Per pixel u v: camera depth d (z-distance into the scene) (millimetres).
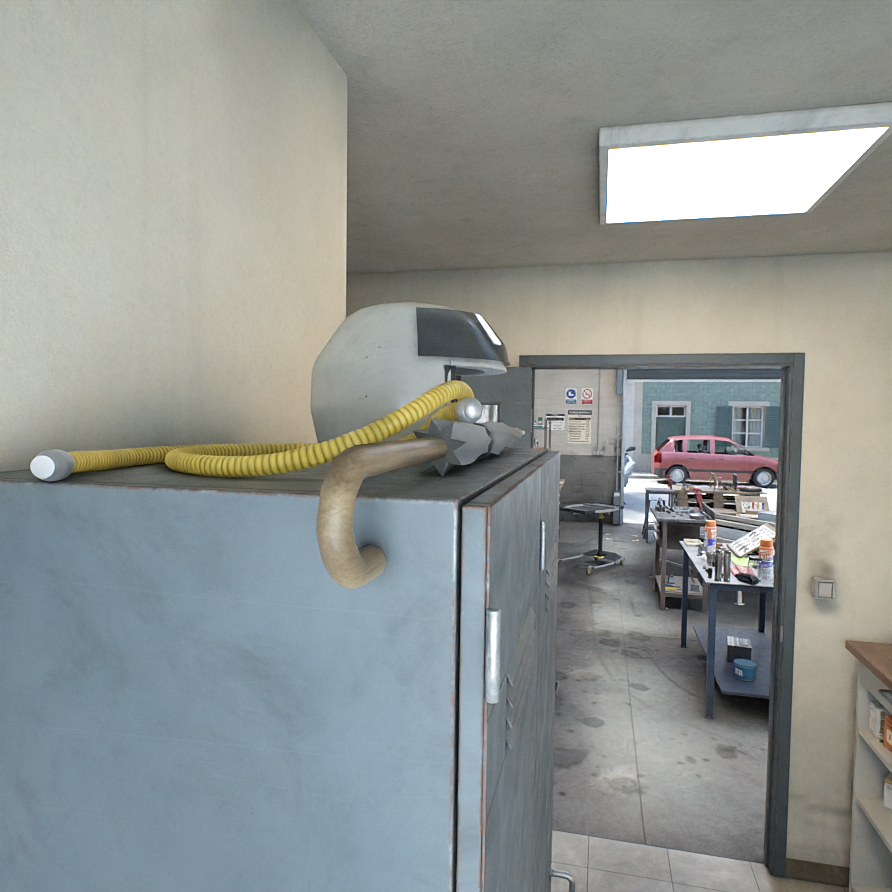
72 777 466
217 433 847
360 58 1177
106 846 461
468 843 400
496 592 419
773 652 2646
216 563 431
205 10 800
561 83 1256
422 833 405
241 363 899
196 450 645
